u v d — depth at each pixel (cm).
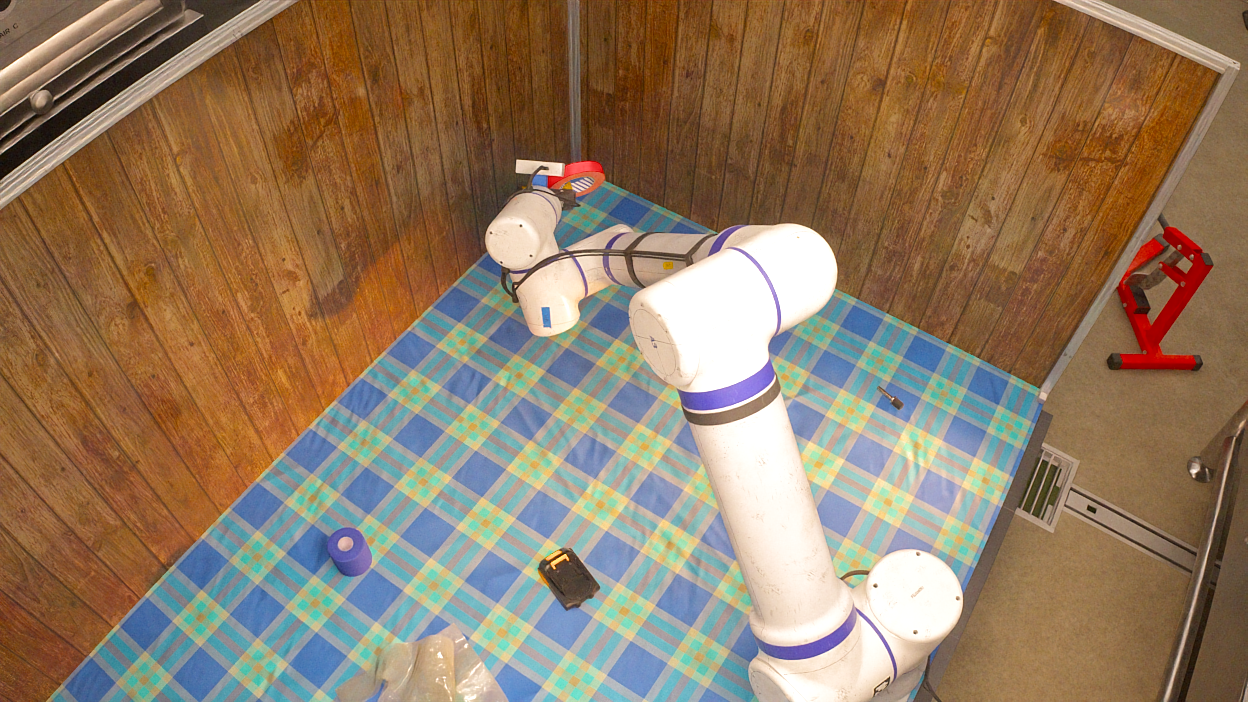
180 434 152.1
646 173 223.6
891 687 146.7
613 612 162.7
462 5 166.4
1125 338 301.1
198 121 125.8
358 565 162.6
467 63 176.5
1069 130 151.0
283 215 151.4
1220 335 303.0
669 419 189.2
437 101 174.1
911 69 162.2
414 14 156.1
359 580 165.0
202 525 168.2
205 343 148.2
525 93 200.1
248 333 156.9
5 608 129.2
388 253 183.5
